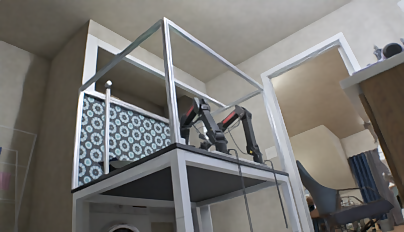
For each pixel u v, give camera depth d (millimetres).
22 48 2632
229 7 2596
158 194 1862
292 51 2980
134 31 2701
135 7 2441
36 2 2196
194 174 1523
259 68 3201
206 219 2994
